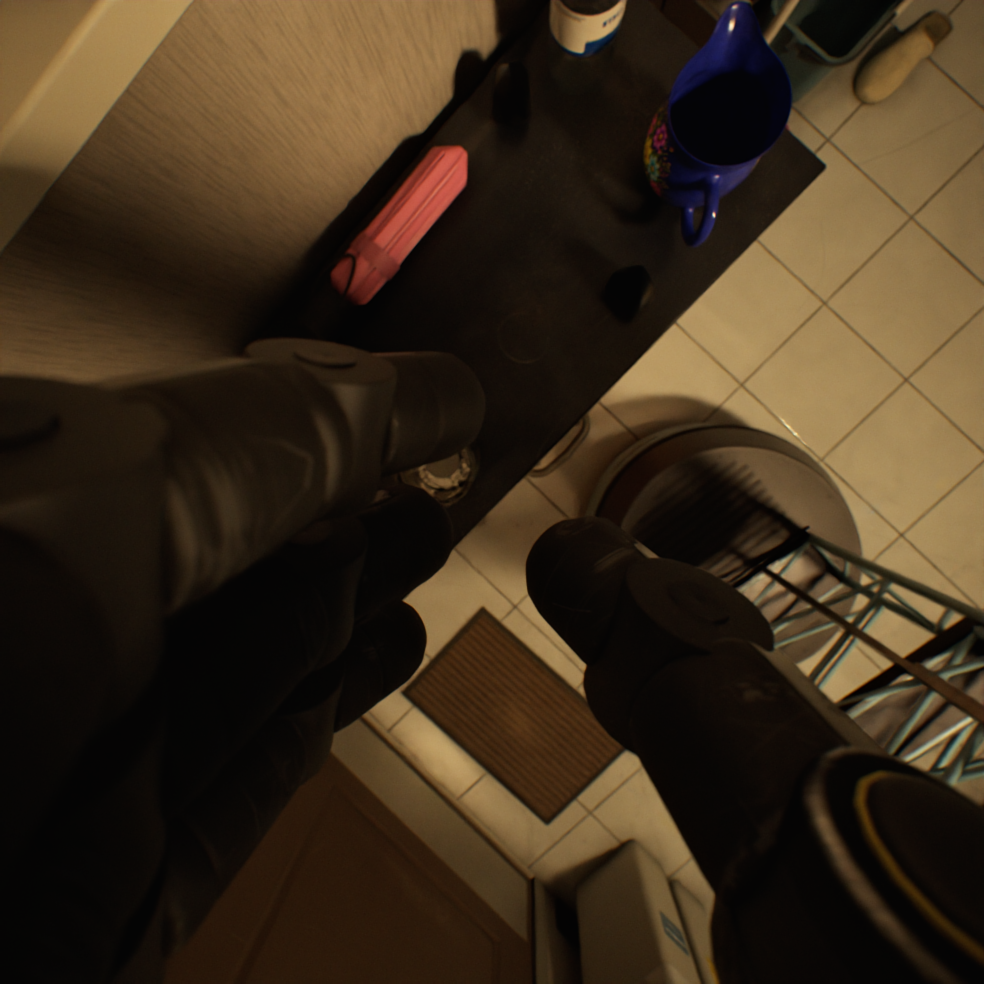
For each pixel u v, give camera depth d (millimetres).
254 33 320
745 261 1357
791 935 53
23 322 346
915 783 56
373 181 548
